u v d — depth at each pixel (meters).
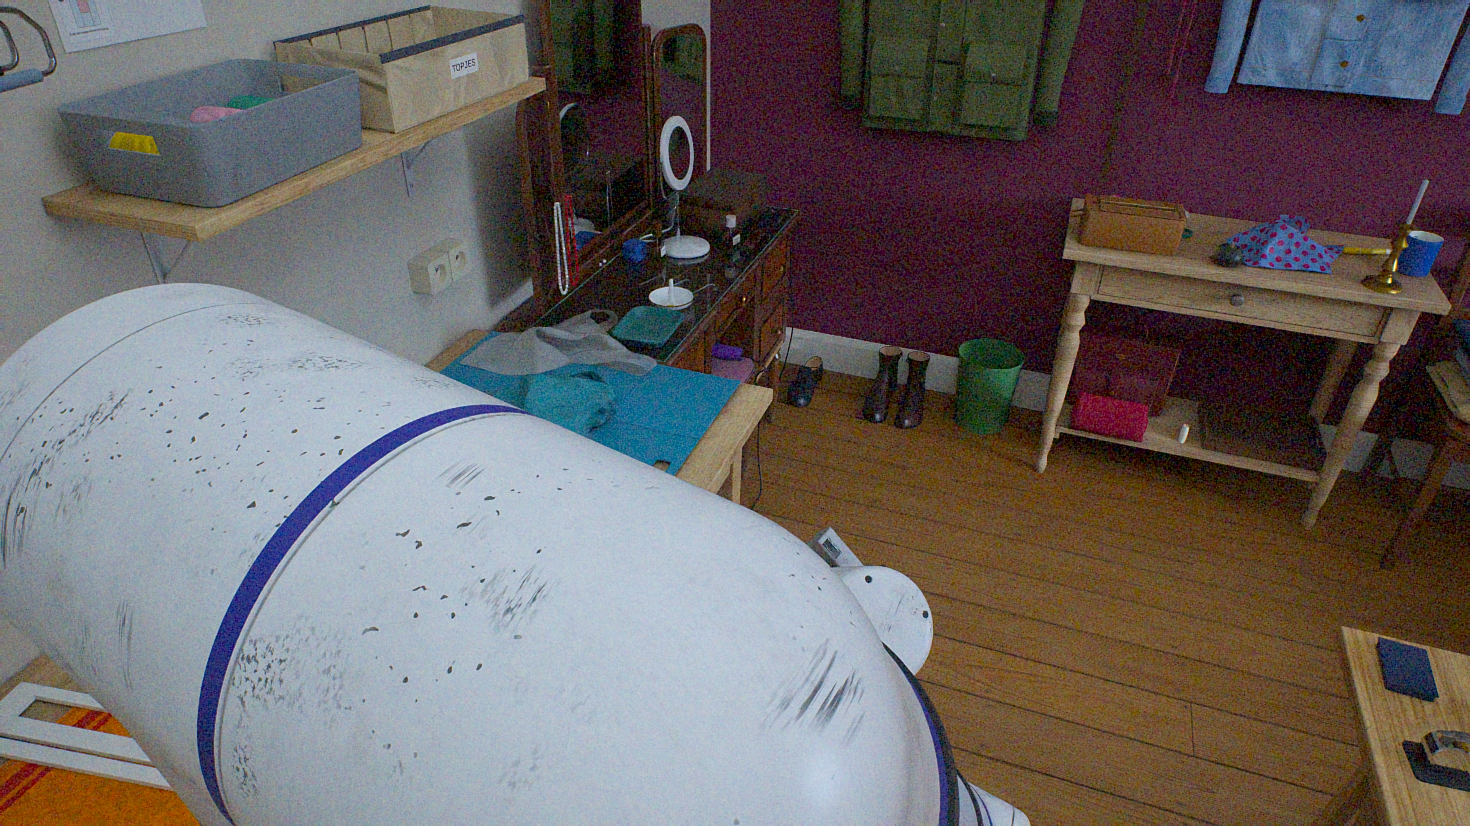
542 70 1.962
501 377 1.836
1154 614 2.401
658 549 0.198
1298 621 2.391
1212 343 2.919
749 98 3.029
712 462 1.628
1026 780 1.977
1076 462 2.968
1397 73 2.342
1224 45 2.439
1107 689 2.190
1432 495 2.416
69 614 0.239
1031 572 2.527
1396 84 2.356
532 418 0.259
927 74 2.715
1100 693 2.179
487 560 0.197
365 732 0.186
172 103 1.227
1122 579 2.511
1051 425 2.810
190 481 0.229
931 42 2.664
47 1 1.081
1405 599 2.467
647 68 2.422
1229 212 2.711
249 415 0.240
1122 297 2.548
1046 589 2.472
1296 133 2.553
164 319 0.281
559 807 0.168
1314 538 2.672
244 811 0.210
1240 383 2.952
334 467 0.223
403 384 0.257
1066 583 2.493
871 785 0.193
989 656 2.269
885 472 2.901
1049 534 2.664
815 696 0.188
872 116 2.838
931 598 2.434
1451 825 1.061
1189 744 2.063
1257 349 2.881
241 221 1.109
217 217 1.077
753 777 0.175
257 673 0.201
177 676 0.215
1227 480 2.902
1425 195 2.523
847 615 0.212
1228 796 1.954
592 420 1.663
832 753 0.186
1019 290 3.045
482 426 0.239
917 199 3.008
